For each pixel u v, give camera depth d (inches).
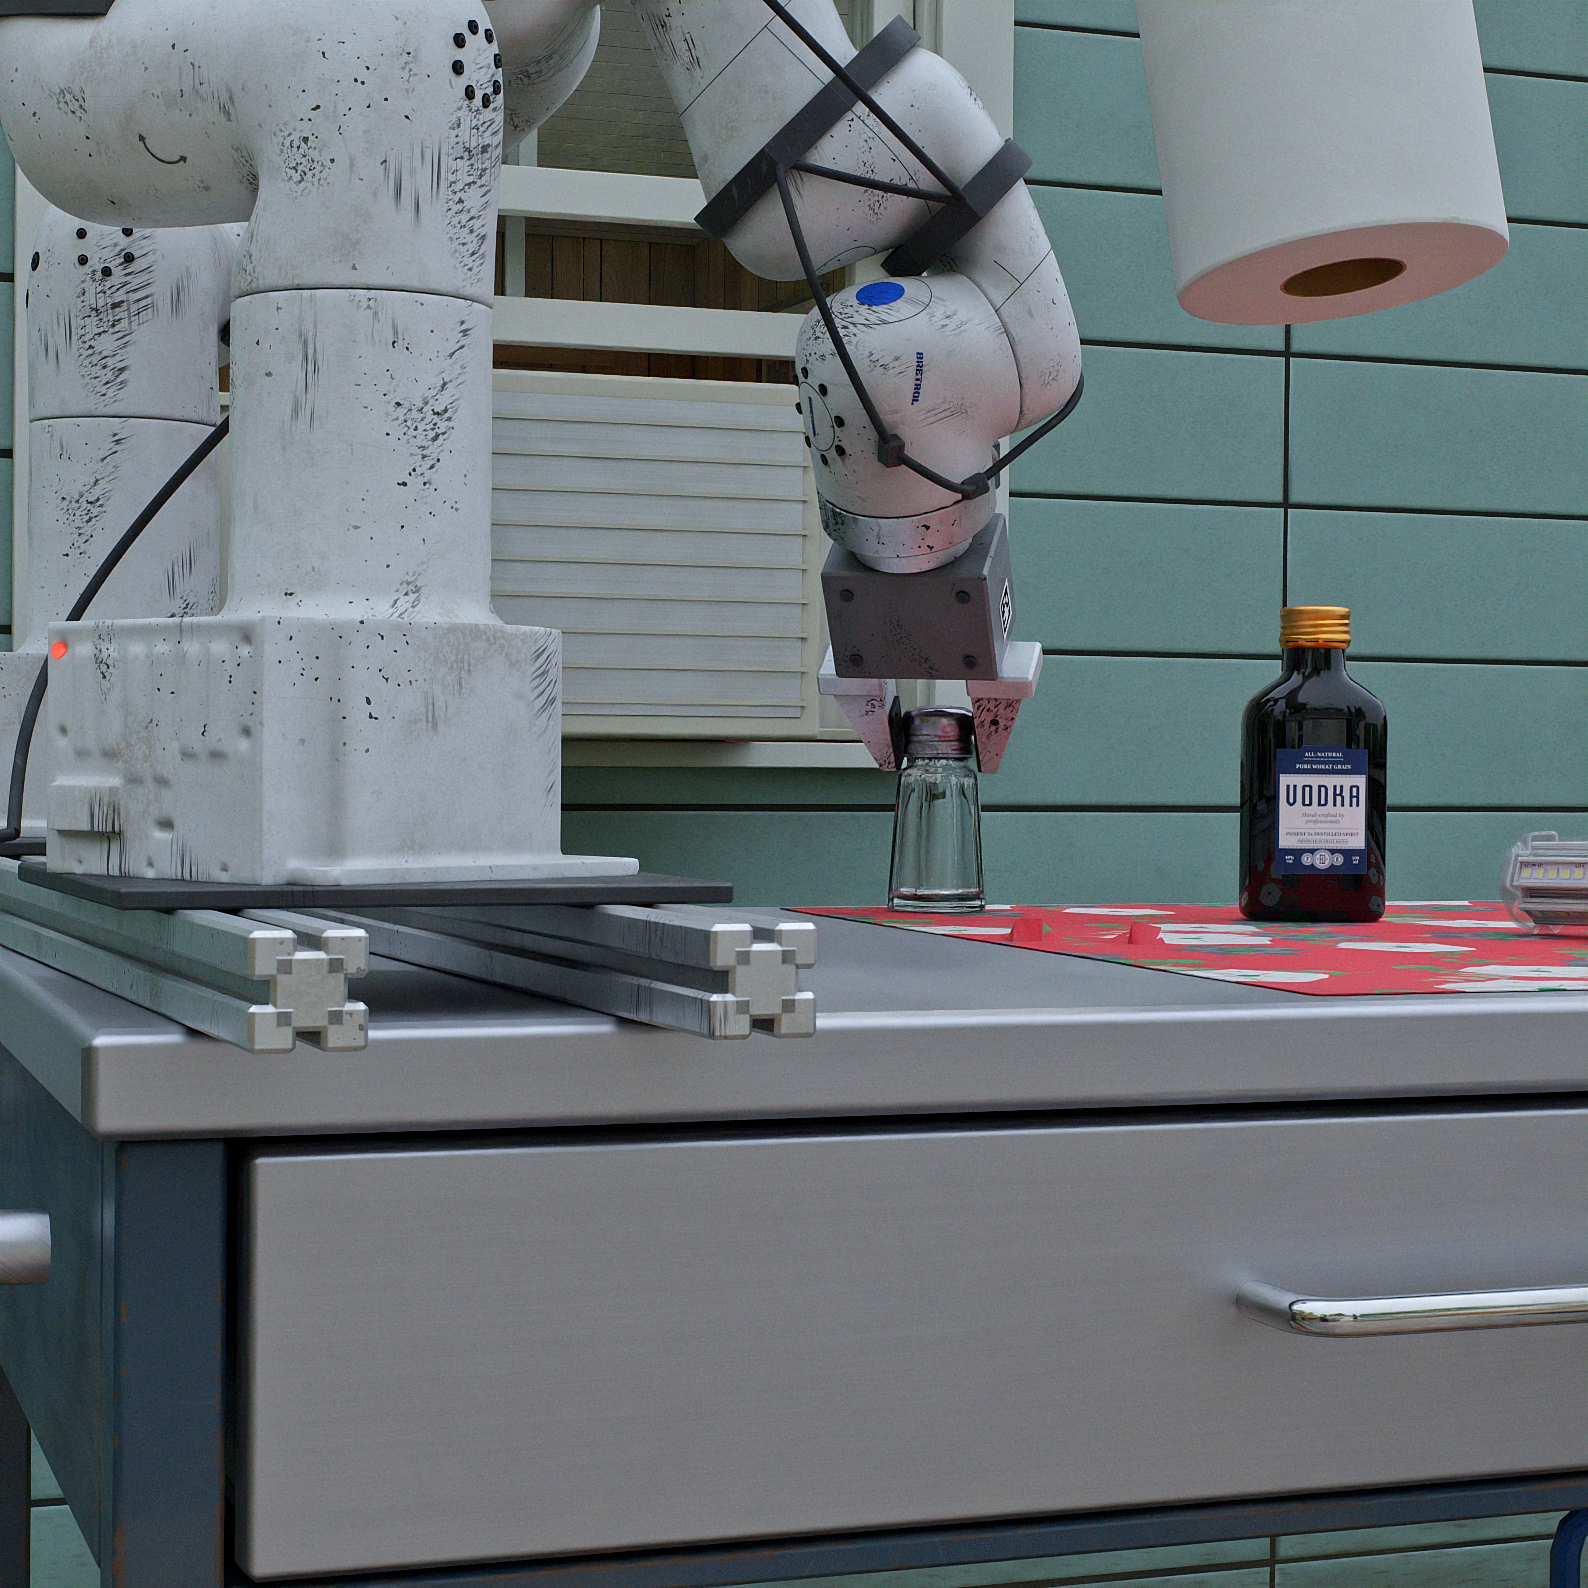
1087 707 117.27
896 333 49.03
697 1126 54.30
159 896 32.09
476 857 34.65
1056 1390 35.27
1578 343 124.60
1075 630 117.04
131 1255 31.79
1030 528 116.33
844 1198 34.34
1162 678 118.35
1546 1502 37.75
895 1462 34.59
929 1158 34.68
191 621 33.69
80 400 49.12
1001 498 115.21
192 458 39.14
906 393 49.12
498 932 37.87
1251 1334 36.13
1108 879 117.72
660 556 102.60
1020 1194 35.08
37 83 36.82
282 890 32.60
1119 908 56.60
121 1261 31.81
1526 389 123.79
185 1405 32.00
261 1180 32.08
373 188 34.83
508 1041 32.74
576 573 101.61
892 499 50.27
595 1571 33.56
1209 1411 35.95
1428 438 122.25
